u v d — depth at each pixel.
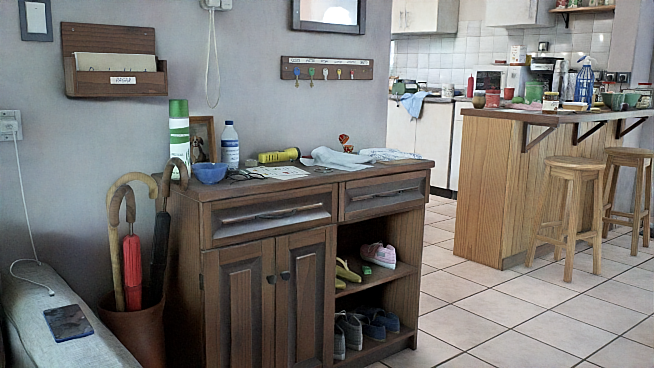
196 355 1.636
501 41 4.959
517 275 3.132
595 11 4.288
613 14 4.198
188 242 1.588
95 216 1.649
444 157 4.872
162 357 1.647
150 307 1.569
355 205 1.886
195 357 1.644
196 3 1.735
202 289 1.556
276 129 2.014
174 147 1.612
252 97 1.925
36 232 1.551
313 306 1.832
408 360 2.188
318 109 2.123
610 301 2.803
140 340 1.571
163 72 1.615
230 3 1.777
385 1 2.248
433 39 5.545
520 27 4.731
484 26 5.076
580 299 2.819
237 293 1.625
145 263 1.778
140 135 1.694
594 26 4.317
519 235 3.266
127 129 1.665
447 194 4.981
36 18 1.452
